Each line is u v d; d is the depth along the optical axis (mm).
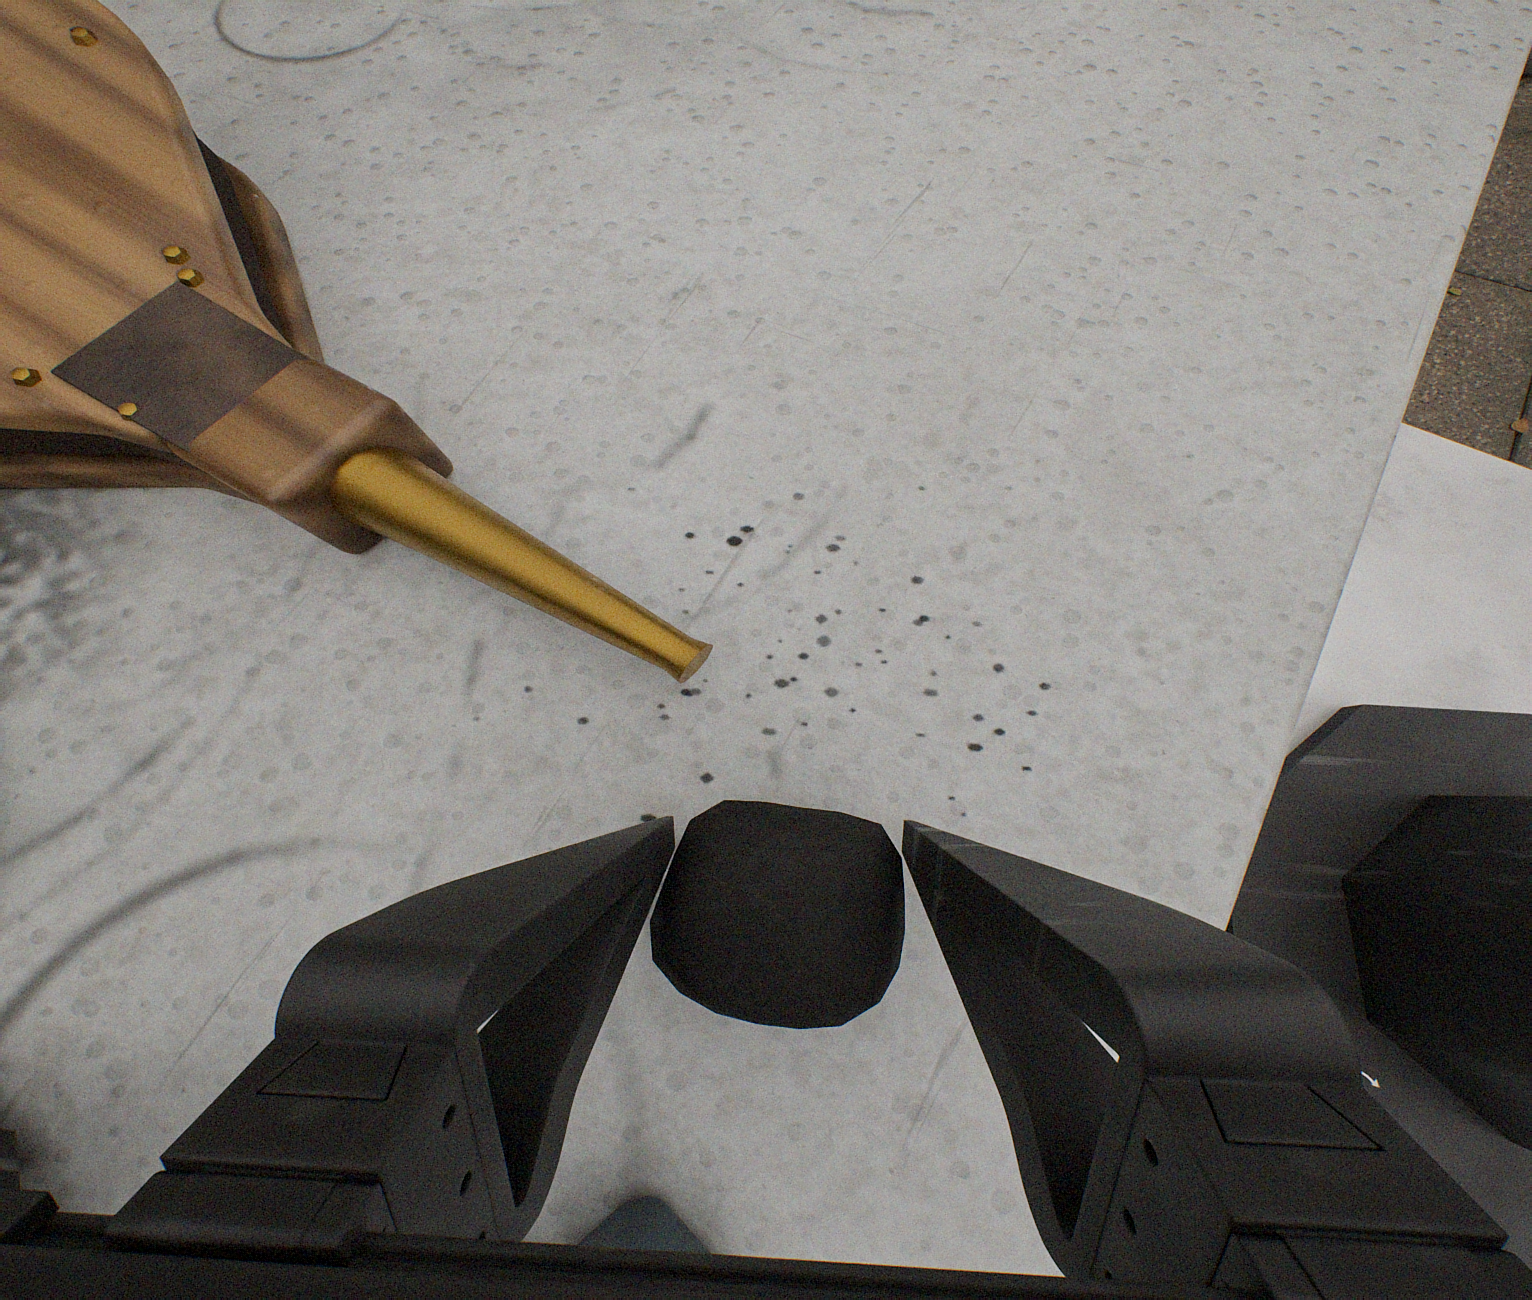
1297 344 186
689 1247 116
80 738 153
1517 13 230
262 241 186
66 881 143
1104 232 200
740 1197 124
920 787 148
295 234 203
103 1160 127
